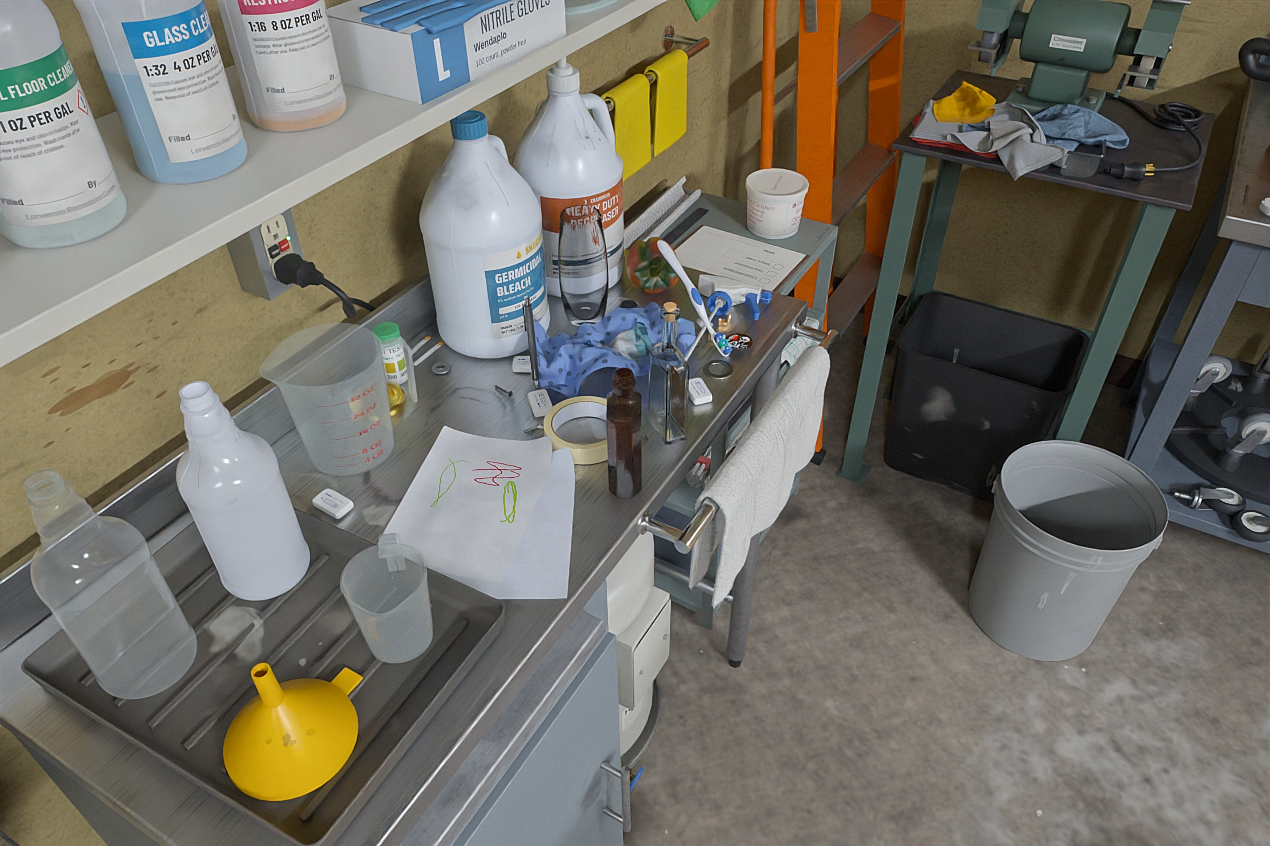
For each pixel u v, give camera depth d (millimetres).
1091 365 1810
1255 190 1575
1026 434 2053
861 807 1657
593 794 1274
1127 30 1695
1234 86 2037
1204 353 1685
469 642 877
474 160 1088
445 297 1176
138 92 748
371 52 860
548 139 1205
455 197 1093
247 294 1065
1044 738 1757
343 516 1009
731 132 2139
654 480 1047
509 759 886
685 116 1706
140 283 653
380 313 1192
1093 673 1866
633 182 1799
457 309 1176
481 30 896
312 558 959
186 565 954
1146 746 1742
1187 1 1594
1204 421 2110
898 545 2134
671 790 1686
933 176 2504
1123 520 1851
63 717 823
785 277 1634
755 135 2275
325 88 804
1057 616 1787
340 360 1155
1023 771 1707
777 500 1192
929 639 1933
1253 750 1734
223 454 809
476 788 845
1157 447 1838
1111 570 1677
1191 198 1555
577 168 1209
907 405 2175
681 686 1853
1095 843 1604
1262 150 1696
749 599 1737
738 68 2056
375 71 871
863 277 2428
